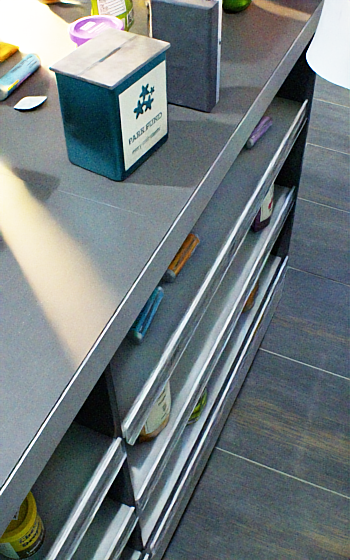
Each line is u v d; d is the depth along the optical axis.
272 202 1.182
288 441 1.404
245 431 1.424
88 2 0.884
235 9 0.832
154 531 1.038
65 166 0.615
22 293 0.505
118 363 0.750
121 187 0.591
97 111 0.543
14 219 0.565
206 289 0.834
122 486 0.790
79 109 0.554
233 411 1.460
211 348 1.018
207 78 0.640
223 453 1.388
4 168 0.616
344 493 1.314
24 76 0.719
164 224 0.556
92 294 0.503
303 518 1.280
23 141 0.647
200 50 0.619
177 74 0.653
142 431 0.881
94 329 0.479
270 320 1.640
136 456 0.892
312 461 1.368
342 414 1.446
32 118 0.676
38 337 0.474
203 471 1.360
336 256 1.791
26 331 0.478
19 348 0.468
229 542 1.250
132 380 0.734
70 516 0.623
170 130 0.653
